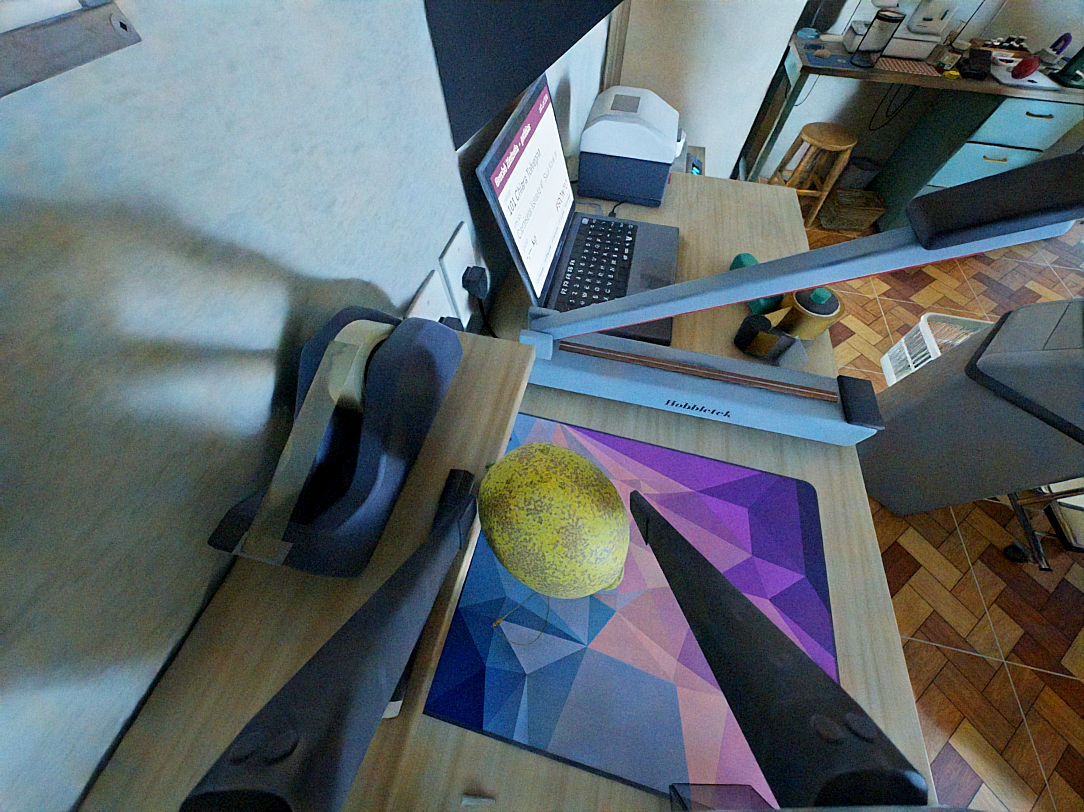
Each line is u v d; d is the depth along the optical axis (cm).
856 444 127.0
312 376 21.4
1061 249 219.1
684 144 114.9
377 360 21.0
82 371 14.2
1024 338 87.4
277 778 5.6
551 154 58.2
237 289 19.5
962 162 179.9
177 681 19.2
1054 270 208.4
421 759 32.2
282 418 24.2
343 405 22.2
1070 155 23.4
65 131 12.6
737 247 71.6
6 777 14.5
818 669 7.4
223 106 17.1
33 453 13.4
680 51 193.8
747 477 46.6
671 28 186.8
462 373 30.0
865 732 6.0
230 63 17.1
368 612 9.3
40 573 14.2
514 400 28.7
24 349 12.7
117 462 15.9
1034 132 165.1
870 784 5.6
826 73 162.6
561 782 31.7
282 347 23.0
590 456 47.6
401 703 18.4
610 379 47.3
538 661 36.1
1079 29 171.5
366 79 25.3
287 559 17.6
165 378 17.1
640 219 75.7
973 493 106.3
